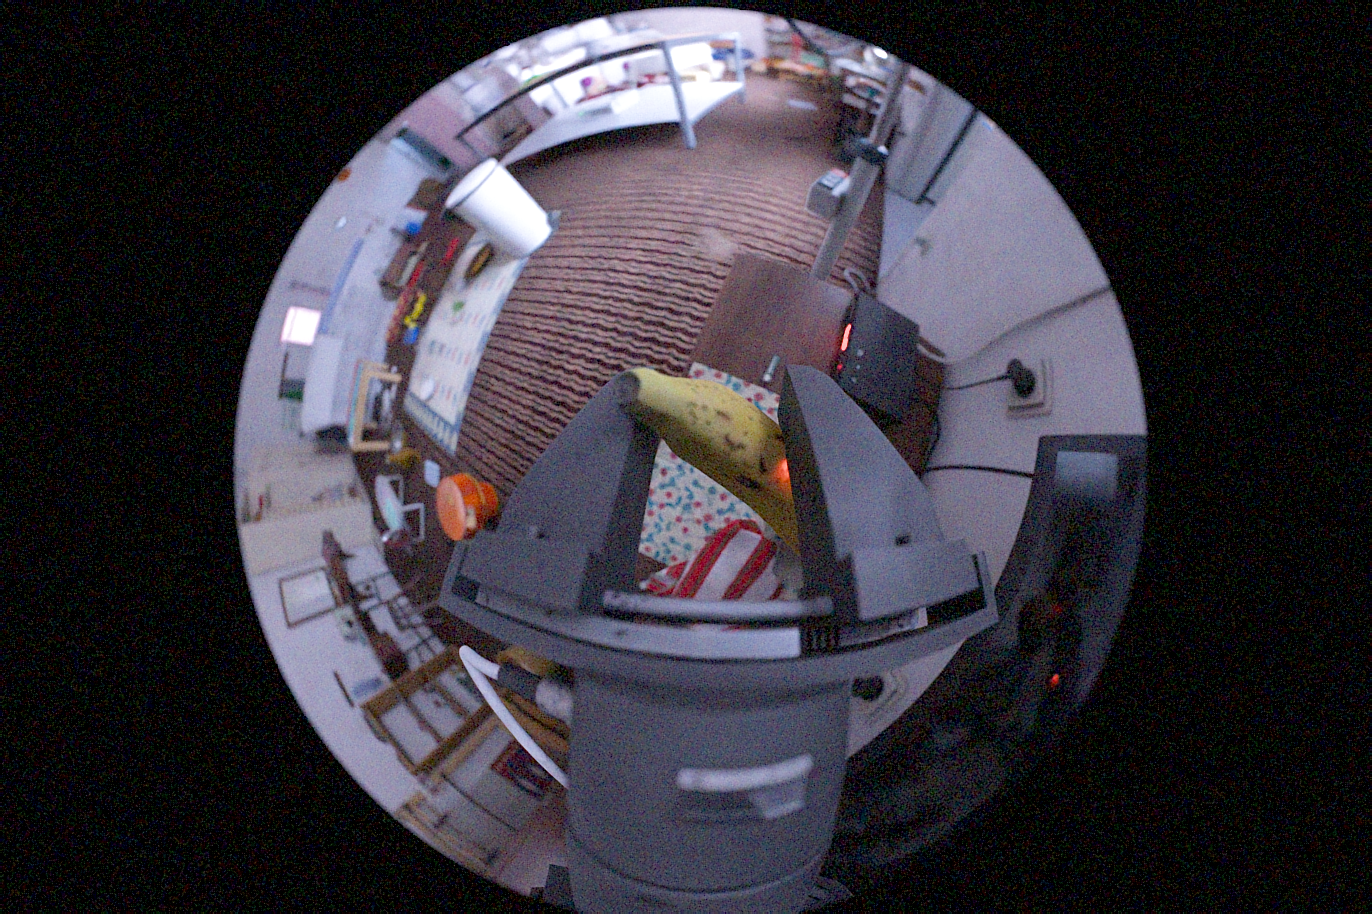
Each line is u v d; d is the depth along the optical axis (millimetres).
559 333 955
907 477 55
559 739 820
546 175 939
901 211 641
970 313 235
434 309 1138
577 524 56
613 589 56
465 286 1059
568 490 62
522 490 64
